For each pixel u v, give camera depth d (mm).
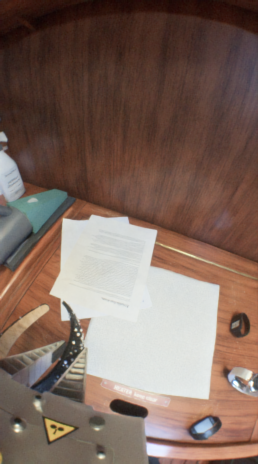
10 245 359
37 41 212
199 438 147
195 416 204
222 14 103
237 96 217
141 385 251
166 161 380
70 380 86
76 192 576
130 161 416
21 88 328
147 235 503
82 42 214
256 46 126
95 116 353
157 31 171
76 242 464
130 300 370
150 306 358
